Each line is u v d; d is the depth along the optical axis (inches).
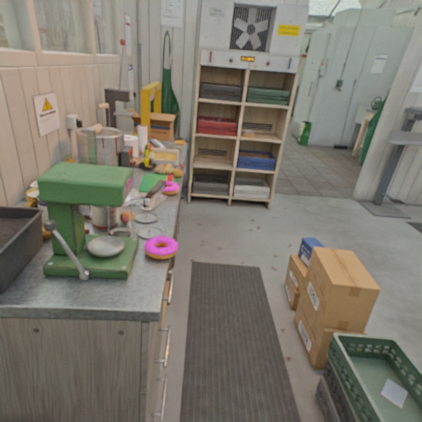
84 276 32.95
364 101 253.64
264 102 121.39
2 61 43.74
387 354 59.20
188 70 132.67
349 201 157.89
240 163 132.99
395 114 141.41
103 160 59.09
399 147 143.24
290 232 122.81
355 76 245.86
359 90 250.13
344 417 53.40
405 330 82.11
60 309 29.93
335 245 116.92
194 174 144.72
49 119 56.25
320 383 61.06
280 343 73.61
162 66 130.34
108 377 33.95
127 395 35.18
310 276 71.82
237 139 126.59
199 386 62.21
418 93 138.13
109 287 32.72
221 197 137.65
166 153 77.96
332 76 245.48
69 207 32.34
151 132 101.47
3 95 43.78
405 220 142.84
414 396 53.64
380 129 144.35
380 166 151.47
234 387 62.72
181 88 135.61
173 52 129.89
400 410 51.91
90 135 33.93
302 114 279.19
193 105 138.57
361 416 49.03
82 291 31.91
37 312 30.03
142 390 35.01
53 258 34.46
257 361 68.37
